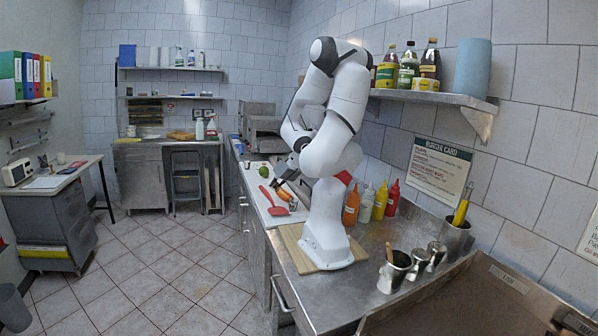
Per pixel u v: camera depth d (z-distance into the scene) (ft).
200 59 7.187
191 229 6.867
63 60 4.703
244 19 7.713
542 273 1.438
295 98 2.764
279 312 3.466
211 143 7.117
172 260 5.319
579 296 1.037
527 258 1.620
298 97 2.678
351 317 1.590
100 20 5.550
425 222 2.954
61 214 3.337
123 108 6.862
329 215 2.294
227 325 3.792
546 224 1.486
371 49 4.016
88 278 3.854
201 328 3.593
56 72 4.454
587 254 1.057
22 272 2.749
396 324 1.501
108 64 6.177
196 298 4.307
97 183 7.062
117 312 3.335
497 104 1.976
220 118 8.525
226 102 8.439
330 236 2.239
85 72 5.858
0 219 2.429
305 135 2.866
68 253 3.389
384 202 3.148
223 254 5.969
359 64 1.896
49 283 3.209
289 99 8.443
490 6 1.861
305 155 2.021
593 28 0.938
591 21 0.936
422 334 1.379
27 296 2.604
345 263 2.182
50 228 3.186
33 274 3.070
